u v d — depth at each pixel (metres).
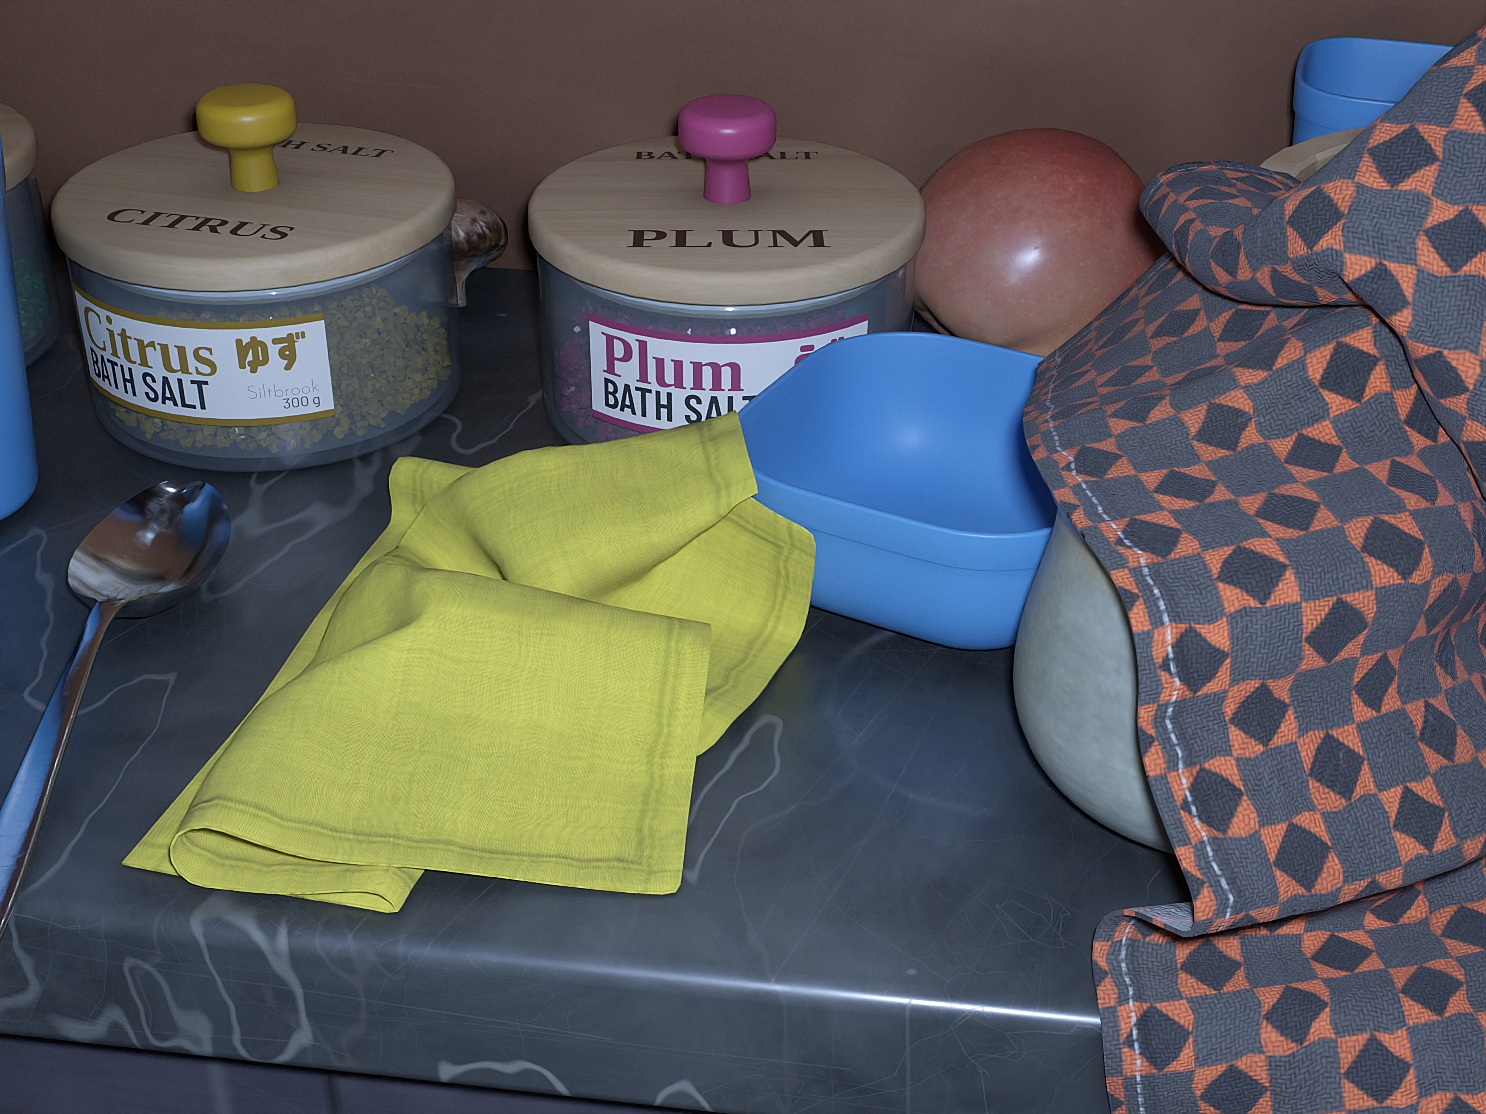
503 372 0.617
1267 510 0.370
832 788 0.436
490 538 0.479
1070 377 0.445
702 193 0.564
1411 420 0.385
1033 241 0.558
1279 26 0.615
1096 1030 0.377
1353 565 0.359
